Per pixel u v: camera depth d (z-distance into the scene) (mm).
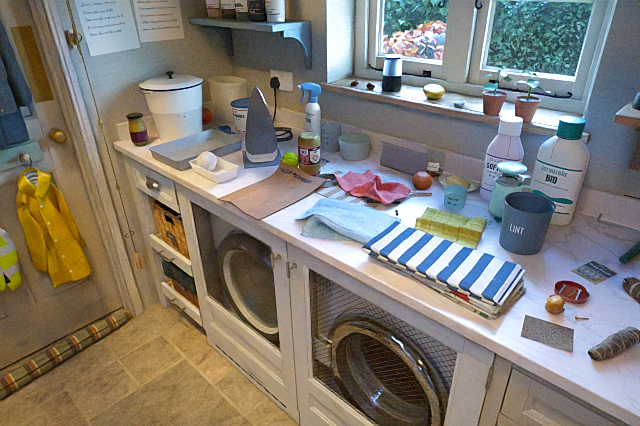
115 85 1834
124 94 1873
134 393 1851
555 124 1266
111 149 1909
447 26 1565
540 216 1023
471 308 918
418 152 1466
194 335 2139
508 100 1487
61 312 2088
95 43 1726
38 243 1829
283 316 1449
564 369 781
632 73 1086
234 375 1921
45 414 1773
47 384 1903
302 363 1477
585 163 1114
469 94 1575
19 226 1846
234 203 1339
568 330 862
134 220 2099
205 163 1542
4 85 1494
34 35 1658
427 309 938
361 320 1269
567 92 1343
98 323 2122
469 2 1458
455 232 1165
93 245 2095
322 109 1880
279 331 1513
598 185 1233
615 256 1076
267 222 1263
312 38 1773
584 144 1121
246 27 1713
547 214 1024
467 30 1497
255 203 1351
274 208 1326
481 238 1161
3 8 1566
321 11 1691
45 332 2063
